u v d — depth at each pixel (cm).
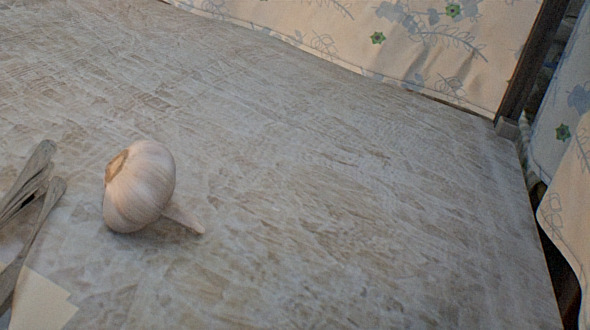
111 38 63.5
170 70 58.8
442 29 67.5
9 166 37.7
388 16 68.5
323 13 72.7
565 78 54.9
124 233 34.1
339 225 39.8
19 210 33.1
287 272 34.1
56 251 31.5
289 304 31.7
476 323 33.6
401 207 43.9
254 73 63.2
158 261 32.6
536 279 39.1
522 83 62.3
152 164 33.2
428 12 67.4
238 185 41.7
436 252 39.4
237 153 46.0
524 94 62.0
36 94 47.7
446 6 66.8
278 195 41.6
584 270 39.7
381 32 69.2
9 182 36.2
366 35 70.0
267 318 30.4
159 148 34.1
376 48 69.7
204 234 35.7
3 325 26.2
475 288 36.7
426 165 51.5
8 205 31.1
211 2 78.5
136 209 32.1
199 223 35.0
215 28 75.2
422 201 45.4
